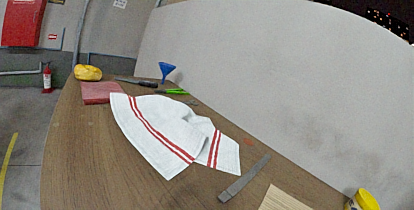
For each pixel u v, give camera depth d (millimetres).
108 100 297
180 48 702
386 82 141
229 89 496
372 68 173
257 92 423
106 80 426
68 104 213
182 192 163
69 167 108
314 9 274
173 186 168
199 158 245
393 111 123
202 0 596
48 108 889
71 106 214
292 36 336
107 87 352
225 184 201
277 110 377
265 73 404
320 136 284
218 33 530
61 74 1296
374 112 172
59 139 132
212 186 190
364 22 167
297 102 336
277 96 378
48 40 939
